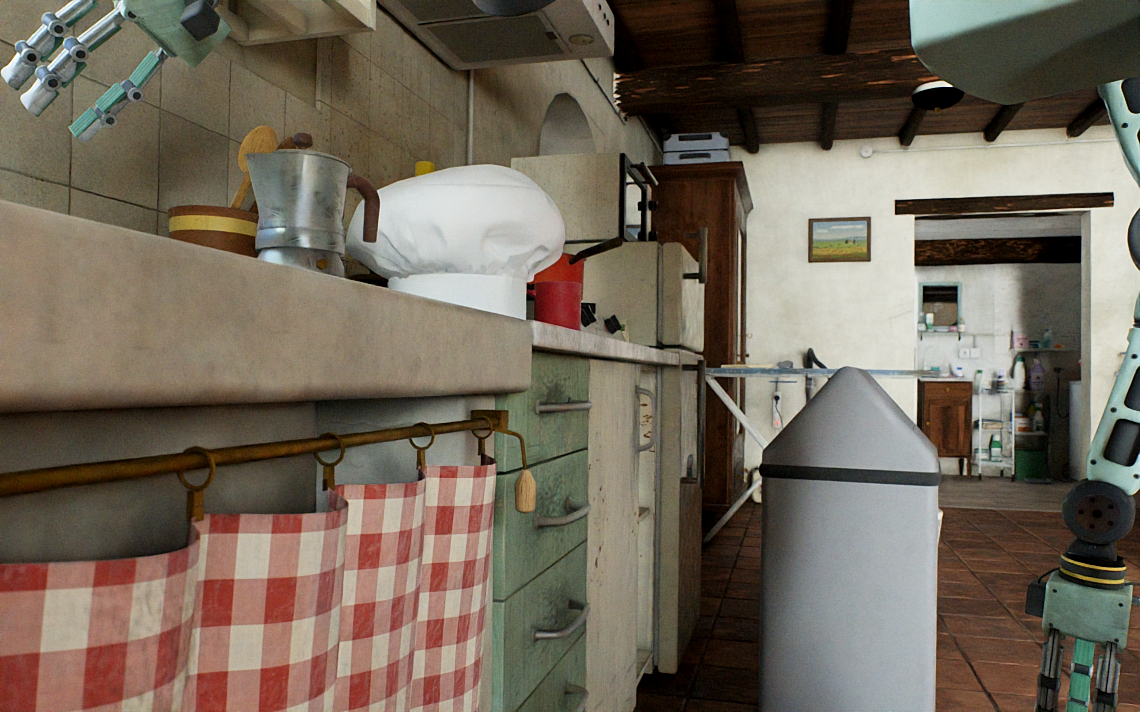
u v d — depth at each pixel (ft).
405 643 2.061
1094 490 2.910
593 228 7.398
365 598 1.931
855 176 17.899
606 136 13.118
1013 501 18.357
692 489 7.887
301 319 1.643
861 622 5.717
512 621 3.234
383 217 3.461
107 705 1.120
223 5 4.282
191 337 1.341
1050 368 23.082
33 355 1.060
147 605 1.158
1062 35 2.277
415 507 2.037
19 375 1.040
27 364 1.051
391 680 2.011
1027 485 21.291
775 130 17.405
